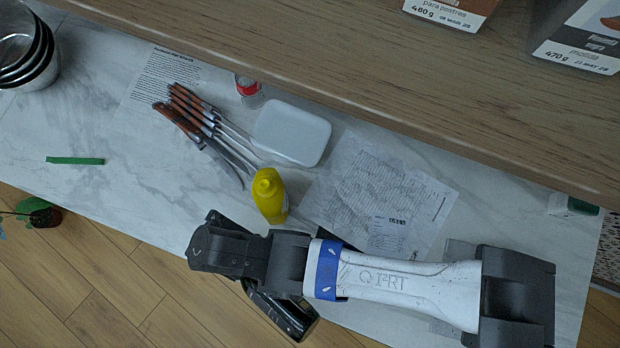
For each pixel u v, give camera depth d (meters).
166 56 0.868
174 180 0.797
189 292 1.605
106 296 1.605
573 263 0.749
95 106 0.840
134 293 1.607
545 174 0.323
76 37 0.883
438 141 0.342
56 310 1.593
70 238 1.666
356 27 0.358
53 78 0.825
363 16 0.361
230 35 0.357
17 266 1.639
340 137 0.817
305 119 0.744
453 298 0.336
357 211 0.775
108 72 0.860
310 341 1.554
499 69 0.346
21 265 1.640
